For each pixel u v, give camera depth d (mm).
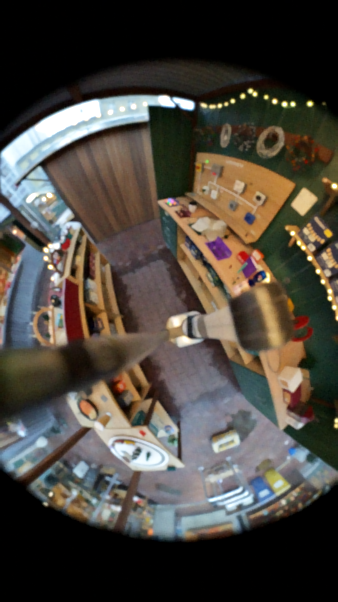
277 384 428
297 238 280
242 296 130
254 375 661
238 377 1027
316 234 181
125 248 1901
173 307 1536
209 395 1124
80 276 738
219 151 335
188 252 1243
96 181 807
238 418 922
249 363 833
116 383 712
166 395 1133
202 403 1080
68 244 669
